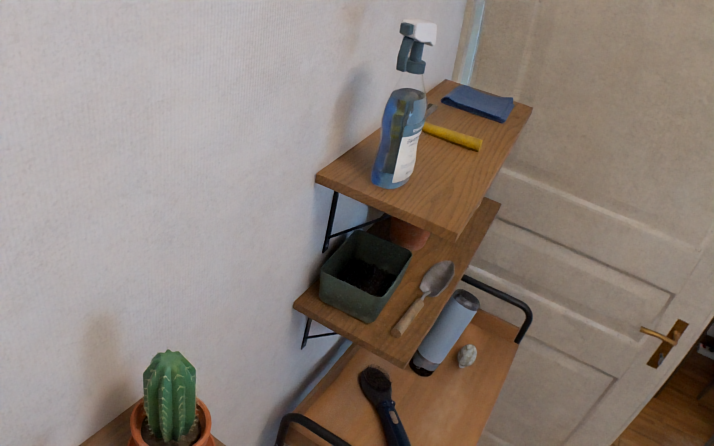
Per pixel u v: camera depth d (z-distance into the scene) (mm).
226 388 866
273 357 985
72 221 451
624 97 1021
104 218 480
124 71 432
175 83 485
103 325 539
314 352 1201
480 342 1350
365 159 838
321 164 804
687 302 1016
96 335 536
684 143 937
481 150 876
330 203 896
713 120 867
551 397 1417
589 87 1081
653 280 1081
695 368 2007
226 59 529
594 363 1272
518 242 1366
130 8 411
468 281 1396
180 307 643
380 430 1127
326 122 763
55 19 363
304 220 835
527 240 1346
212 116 547
